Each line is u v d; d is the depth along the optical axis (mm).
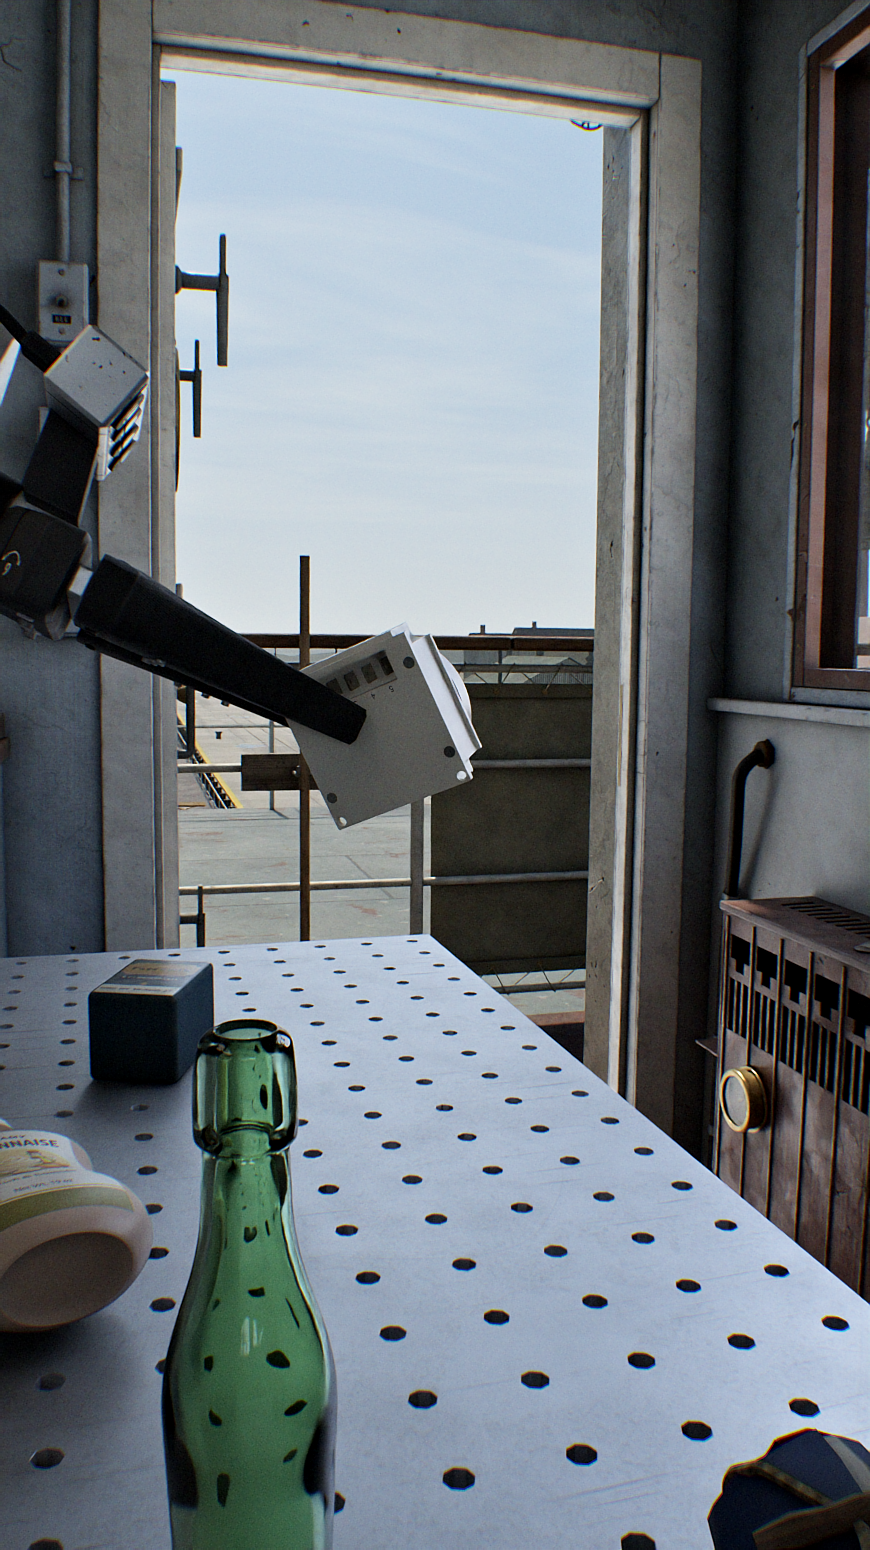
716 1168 1663
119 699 1683
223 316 1845
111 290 1623
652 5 1789
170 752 1849
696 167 1827
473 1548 394
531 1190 672
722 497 1903
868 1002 1543
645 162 1846
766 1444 449
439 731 419
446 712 422
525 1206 656
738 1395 481
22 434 1620
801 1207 1454
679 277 1838
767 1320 537
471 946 3390
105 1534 397
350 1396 479
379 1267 584
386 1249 602
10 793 1665
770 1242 611
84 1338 517
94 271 1622
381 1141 738
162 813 1755
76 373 370
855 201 1642
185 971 883
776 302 1749
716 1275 578
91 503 1653
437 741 420
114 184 1609
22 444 1621
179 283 1816
